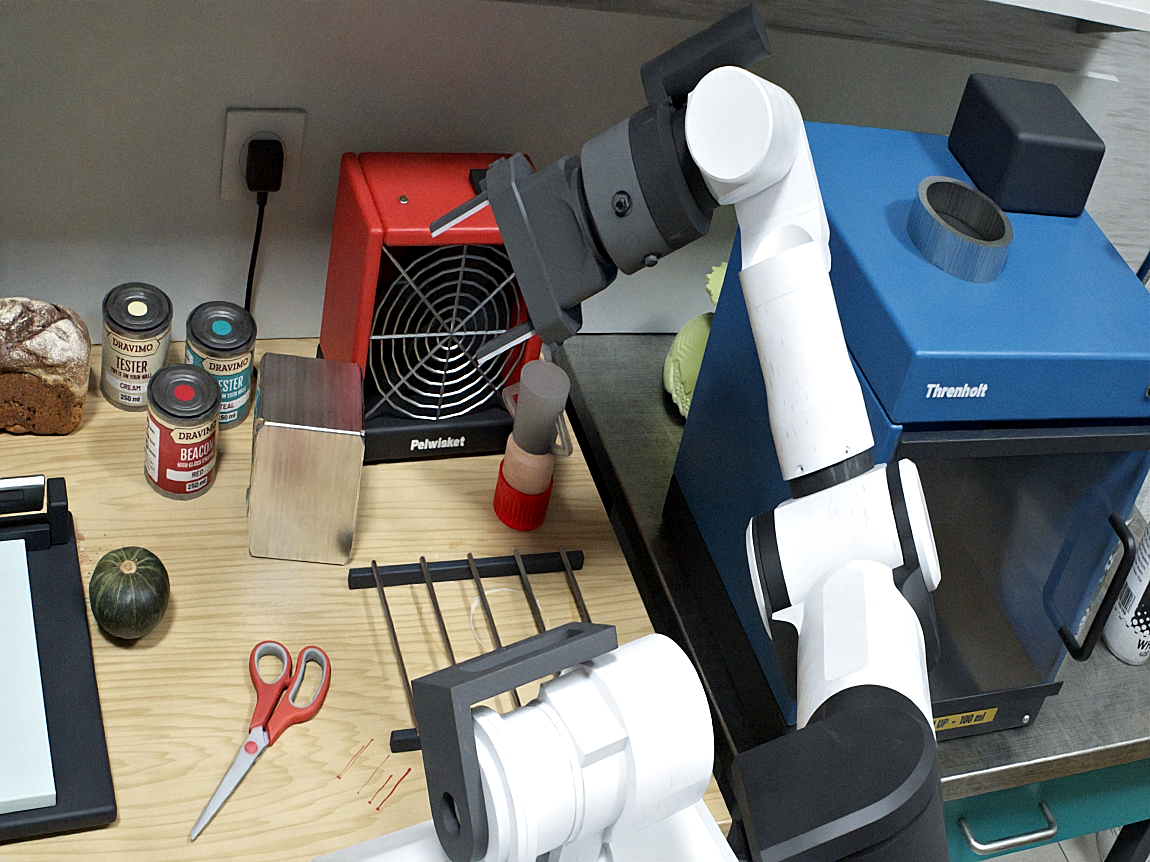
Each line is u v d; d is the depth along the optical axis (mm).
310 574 1395
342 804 1240
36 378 1347
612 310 1778
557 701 632
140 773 1191
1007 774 1536
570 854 653
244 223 1500
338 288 1465
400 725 1315
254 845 1185
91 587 1238
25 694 1155
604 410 1698
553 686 637
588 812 628
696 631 1514
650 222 1072
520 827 597
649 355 1794
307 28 1409
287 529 1375
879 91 1758
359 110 1486
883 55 1729
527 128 1585
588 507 1583
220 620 1323
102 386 1456
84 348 1367
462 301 1494
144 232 1453
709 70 1067
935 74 1778
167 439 1362
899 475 1039
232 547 1384
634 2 1565
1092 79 1889
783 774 820
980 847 1590
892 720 828
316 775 1250
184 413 1356
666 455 1681
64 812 1116
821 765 816
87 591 1292
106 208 1419
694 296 1820
